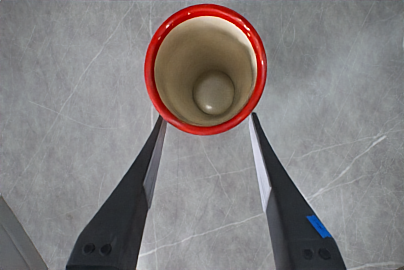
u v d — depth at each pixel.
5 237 0.373
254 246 0.276
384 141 0.259
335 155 0.264
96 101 0.289
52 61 0.293
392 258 0.262
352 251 0.265
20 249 0.380
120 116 0.287
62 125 0.294
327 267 0.093
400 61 0.256
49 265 0.301
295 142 0.268
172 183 0.283
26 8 0.295
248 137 0.273
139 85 0.284
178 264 0.285
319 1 0.262
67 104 0.293
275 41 0.267
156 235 0.286
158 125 0.171
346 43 0.260
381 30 0.257
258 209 0.274
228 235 0.278
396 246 0.261
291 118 0.268
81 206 0.295
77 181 0.294
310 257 0.096
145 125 0.284
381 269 0.263
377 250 0.263
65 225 0.297
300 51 0.265
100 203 0.292
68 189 0.296
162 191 0.284
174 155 0.282
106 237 0.102
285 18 0.266
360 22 0.258
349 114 0.262
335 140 0.264
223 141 0.276
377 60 0.258
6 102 0.301
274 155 0.146
